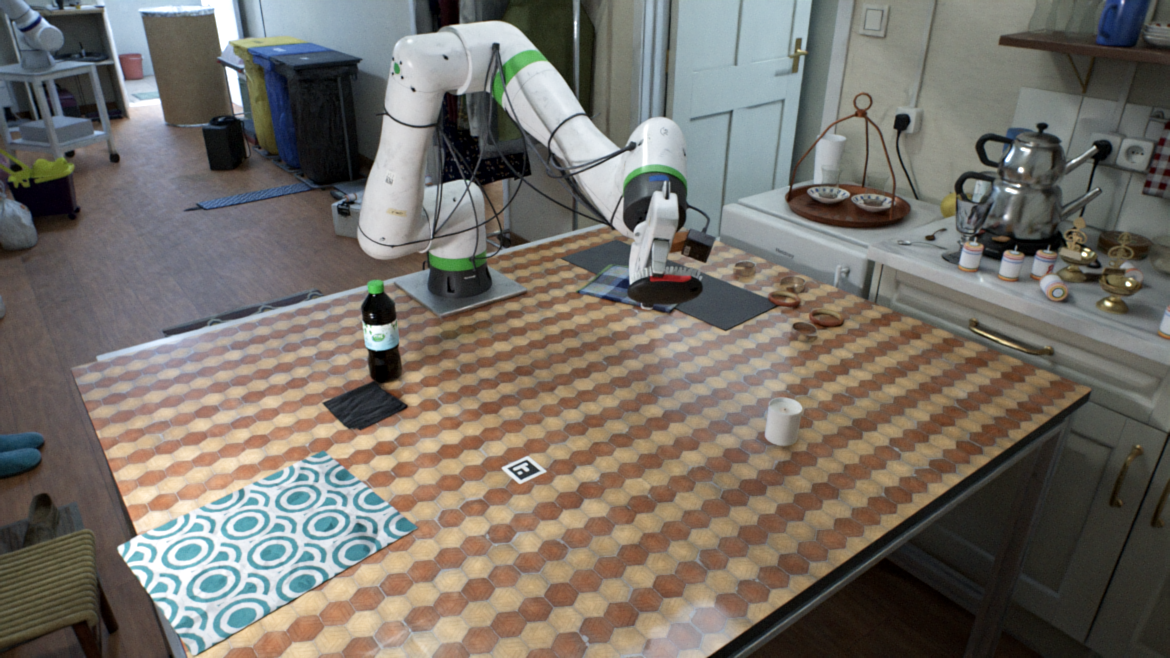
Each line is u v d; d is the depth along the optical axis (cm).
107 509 243.6
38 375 314.0
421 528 119.9
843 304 189.1
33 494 249.8
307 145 516.9
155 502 125.0
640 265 123.0
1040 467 162.4
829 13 370.0
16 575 177.5
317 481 129.5
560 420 145.5
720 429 143.1
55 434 278.5
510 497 126.3
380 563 113.4
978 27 213.0
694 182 357.6
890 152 243.2
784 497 126.4
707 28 329.0
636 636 102.0
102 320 356.5
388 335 151.9
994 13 208.9
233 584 109.6
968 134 222.8
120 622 204.8
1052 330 166.8
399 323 179.8
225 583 109.8
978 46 214.3
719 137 357.7
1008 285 172.0
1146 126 188.4
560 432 142.1
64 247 434.0
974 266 177.7
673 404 150.3
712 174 363.6
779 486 128.9
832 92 252.3
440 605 106.5
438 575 111.3
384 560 113.9
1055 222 185.4
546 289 196.2
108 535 233.4
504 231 428.2
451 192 181.0
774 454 136.5
